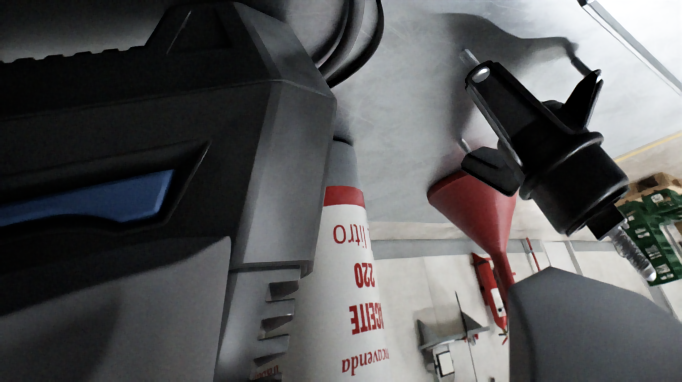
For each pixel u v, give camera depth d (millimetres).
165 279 65
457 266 4980
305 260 157
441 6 254
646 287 8849
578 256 7405
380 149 392
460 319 4592
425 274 4545
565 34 317
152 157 145
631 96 448
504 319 4838
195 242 83
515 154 294
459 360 4309
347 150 350
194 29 184
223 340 134
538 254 6462
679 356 50
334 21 239
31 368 51
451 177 497
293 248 154
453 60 306
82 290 55
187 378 76
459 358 4321
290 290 165
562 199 296
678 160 4880
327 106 178
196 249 77
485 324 4835
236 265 138
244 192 145
